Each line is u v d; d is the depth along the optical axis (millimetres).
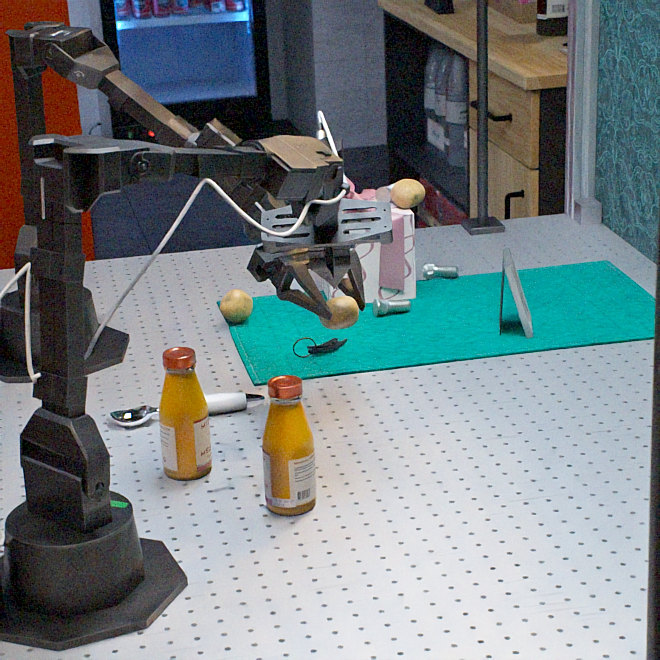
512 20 3761
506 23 3728
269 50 6521
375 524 1681
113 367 2136
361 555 1619
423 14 3897
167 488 1783
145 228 5219
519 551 1614
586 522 1668
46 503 1539
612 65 2541
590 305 2277
